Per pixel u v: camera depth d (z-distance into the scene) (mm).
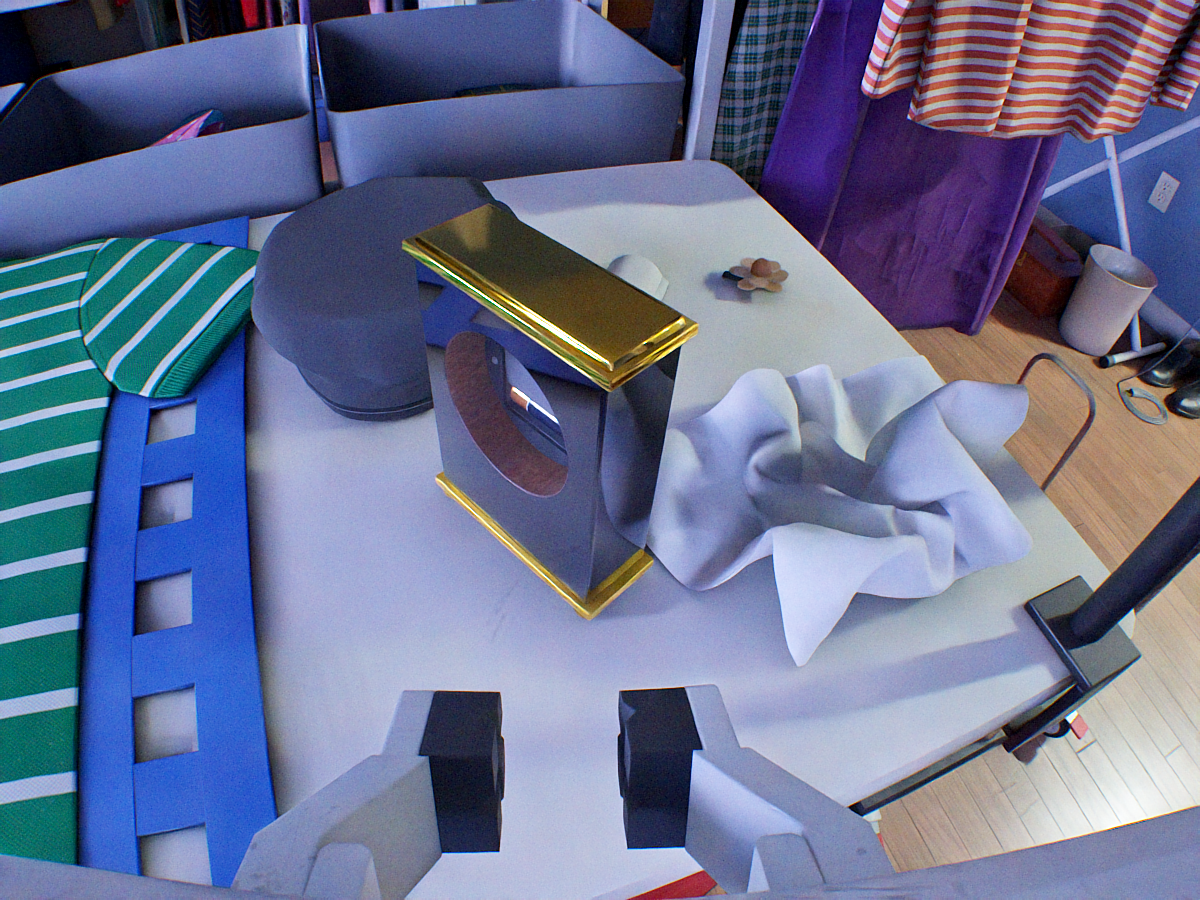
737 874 84
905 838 957
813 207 800
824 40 662
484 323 282
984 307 1063
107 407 431
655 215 651
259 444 429
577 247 603
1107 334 1760
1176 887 50
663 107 740
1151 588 318
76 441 406
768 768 84
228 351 478
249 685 317
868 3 633
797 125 732
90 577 345
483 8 924
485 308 276
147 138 865
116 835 258
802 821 74
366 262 430
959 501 377
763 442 415
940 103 603
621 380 244
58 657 308
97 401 432
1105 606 339
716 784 85
